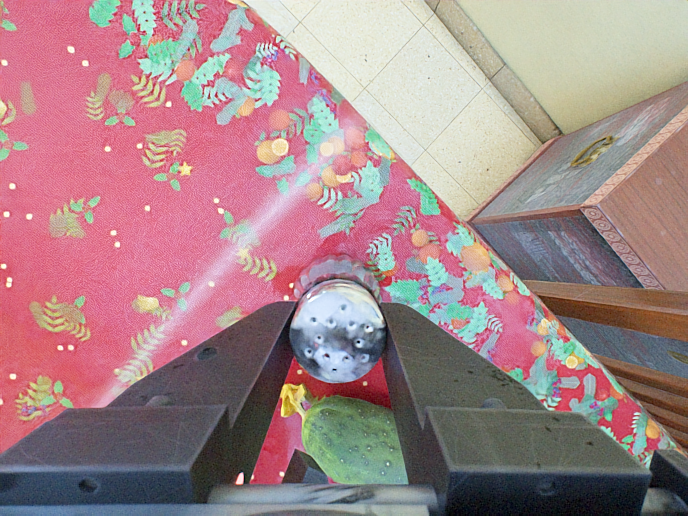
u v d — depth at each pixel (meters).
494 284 0.185
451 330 0.185
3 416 0.166
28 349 0.165
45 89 0.158
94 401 0.170
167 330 0.171
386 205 0.176
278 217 0.172
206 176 0.167
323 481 0.104
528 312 0.188
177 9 0.156
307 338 0.094
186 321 0.171
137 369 0.170
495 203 0.824
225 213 0.169
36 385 0.167
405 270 0.180
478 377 0.071
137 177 0.164
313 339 0.093
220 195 0.168
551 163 0.747
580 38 0.674
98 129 0.161
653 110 0.566
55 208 0.162
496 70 0.895
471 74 0.937
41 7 0.152
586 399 0.195
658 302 0.205
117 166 0.163
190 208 0.167
